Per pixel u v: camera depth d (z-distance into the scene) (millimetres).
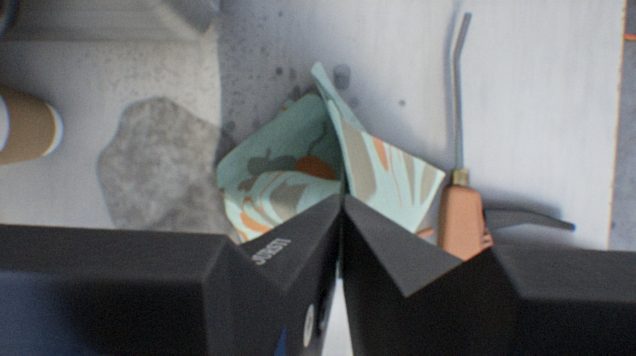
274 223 230
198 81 346
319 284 74
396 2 333
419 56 335
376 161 161
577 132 332
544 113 332
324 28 337
